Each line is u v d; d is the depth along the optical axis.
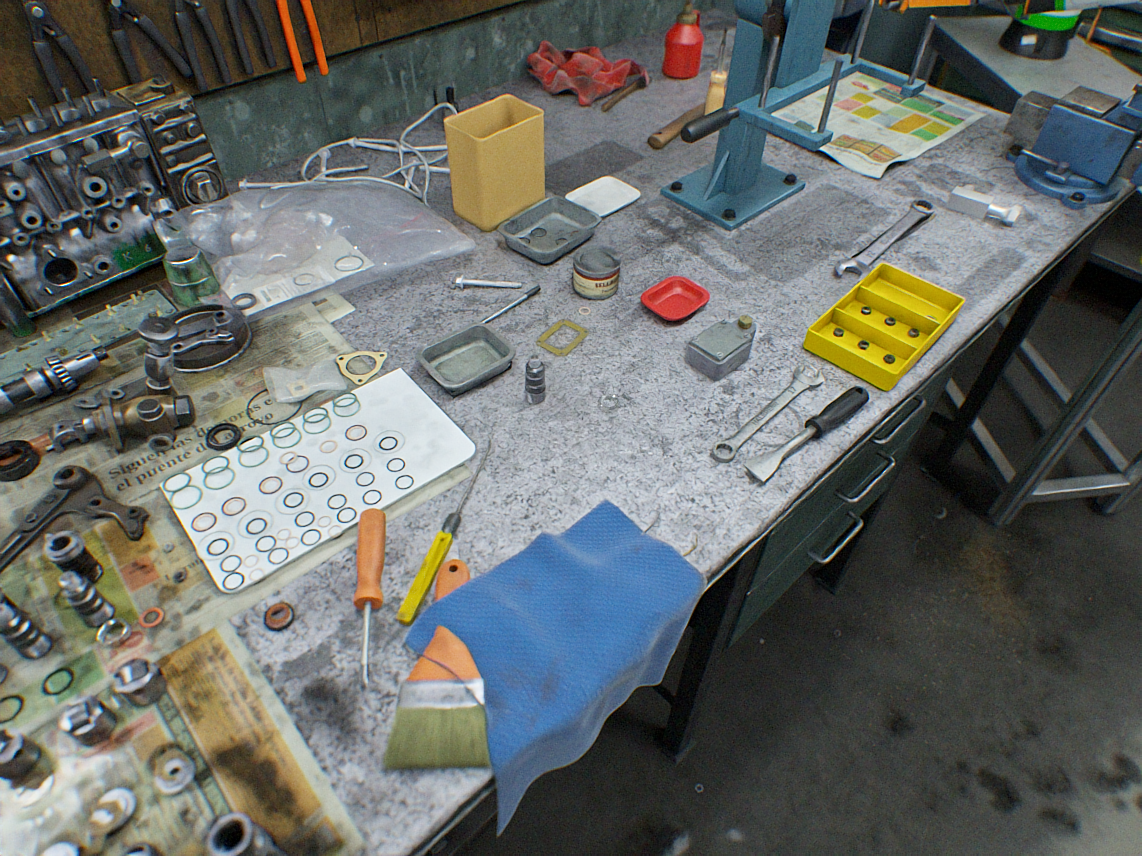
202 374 0.924
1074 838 1.421
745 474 0.840
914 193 1.267
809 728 1.549
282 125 1.247
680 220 1.191
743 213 1.188
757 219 1.199
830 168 1.317
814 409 0.913
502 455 0.850
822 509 1.136
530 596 0.727
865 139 1.380
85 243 0.976
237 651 0.674
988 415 2.180
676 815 1.430
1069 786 1.485
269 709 0.640
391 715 0.647
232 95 1.166
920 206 1.239
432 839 0.611
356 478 0.813
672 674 1.620
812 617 1.722
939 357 0.987
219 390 0.906
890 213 1.222
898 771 1.495
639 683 0.793
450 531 0.762
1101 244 2.444
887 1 1.488
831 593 1.766
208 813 0.590
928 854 1.396
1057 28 1.766
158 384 0.839
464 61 1.424
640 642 0.698
